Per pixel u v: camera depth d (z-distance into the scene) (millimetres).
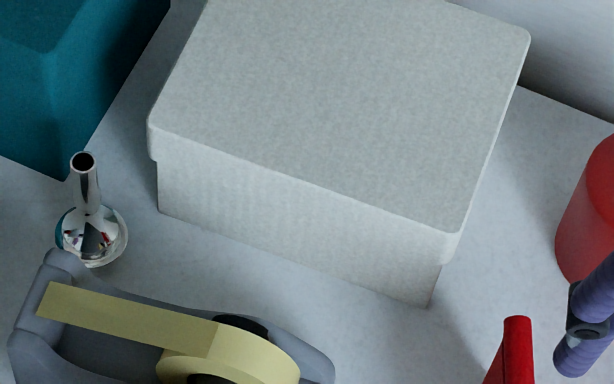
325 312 769
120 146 809
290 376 691
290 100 724
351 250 748
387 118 722
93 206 734
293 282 776
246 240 780
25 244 776
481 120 726
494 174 817
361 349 760
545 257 794
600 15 802
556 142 830
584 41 825
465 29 752
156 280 771
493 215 804
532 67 864
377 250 739
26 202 788
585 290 450
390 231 709
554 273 789
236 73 729
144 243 781
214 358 674
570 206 764
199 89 723
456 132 721
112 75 802
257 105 721
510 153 824
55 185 794
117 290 732
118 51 795
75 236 758
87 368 721
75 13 698
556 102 844
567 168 822
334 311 770
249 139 711
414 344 763
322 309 770
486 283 784
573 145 830
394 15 753
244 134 712
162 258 778
